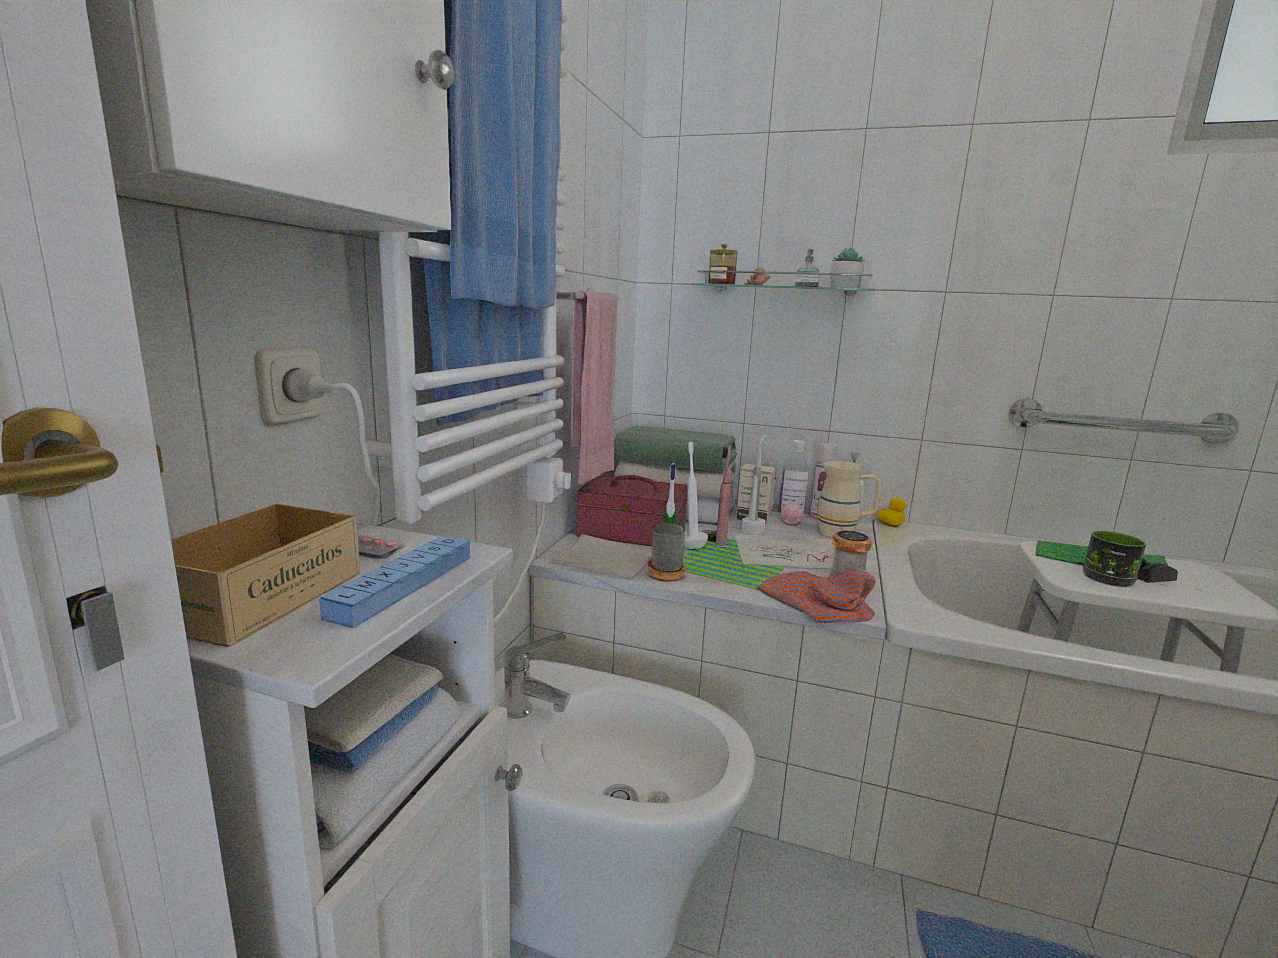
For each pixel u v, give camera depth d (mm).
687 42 1707
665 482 1658
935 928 1186
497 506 1248
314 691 502
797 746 1317
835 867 1322
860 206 1670
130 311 389
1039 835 1202
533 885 1070
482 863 859
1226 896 1123
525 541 1386
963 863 1263
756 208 1750
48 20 335
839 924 1199
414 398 839
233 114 459
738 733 1114
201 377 636
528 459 1132
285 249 713
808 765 1319
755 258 1782
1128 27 1421
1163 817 1125
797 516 1717
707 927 1182
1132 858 1158
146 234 571
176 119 422
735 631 1299
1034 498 1704
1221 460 1555
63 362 360
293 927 585
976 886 1266
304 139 520
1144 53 1423
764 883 1278
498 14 856
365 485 882
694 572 1391
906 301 1689
